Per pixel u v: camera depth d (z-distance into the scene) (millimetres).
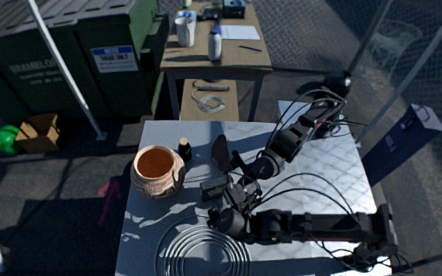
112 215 1524
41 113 1789
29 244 1391
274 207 761
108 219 1508
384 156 1159
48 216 1502
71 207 1544
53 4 1227
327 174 897
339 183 877
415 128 915
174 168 685
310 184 872
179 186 708
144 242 695
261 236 454
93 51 1301
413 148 1015
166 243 696
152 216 739
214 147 867
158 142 891
